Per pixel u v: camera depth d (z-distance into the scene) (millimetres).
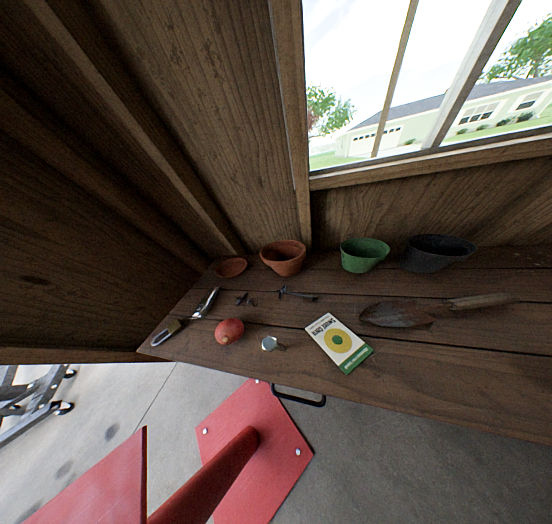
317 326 335
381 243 411
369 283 414
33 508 620
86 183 424
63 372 1025
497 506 461
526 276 346
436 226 501
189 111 337
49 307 377
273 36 236
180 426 746
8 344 303
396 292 374
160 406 830
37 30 270
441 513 467
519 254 401
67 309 404
